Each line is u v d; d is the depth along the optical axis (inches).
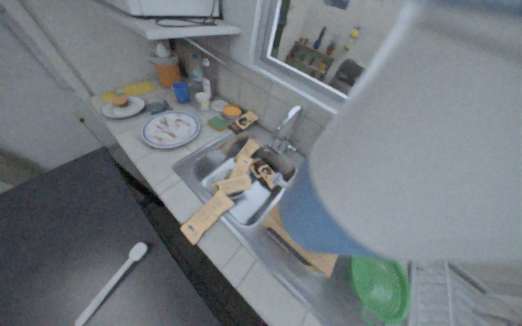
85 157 22.85
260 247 17.40
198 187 20.45
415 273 18.69
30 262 14.06
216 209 18.12
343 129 6.68
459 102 2.96
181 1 16.75
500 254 3.56
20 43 17.76
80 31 21.28
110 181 21.47
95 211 18.66
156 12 15.67
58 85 23.66
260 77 24.53
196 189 20.19
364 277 16.88
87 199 19.29
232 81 29.50
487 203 3.04
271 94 25.11
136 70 31.47
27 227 15.75
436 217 4.04
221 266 15.61
